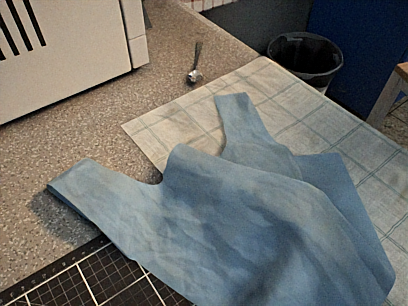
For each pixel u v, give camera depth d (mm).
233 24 1339
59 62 423
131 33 461
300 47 1548
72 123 450
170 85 503
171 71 525
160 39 582
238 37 1407
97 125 448
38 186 385
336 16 1506
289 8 1498
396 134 1710
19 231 349
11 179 391
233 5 1274
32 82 417
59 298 304
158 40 580
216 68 531
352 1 1414
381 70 1457
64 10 387
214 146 425
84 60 443
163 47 567
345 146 428
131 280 315
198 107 471
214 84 503
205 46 570
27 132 439
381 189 386
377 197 378
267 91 495
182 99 481
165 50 561
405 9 1265
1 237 345
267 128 446
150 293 308
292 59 1590
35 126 446
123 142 430
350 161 412
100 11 414
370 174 400
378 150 422
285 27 1569
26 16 366
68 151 419
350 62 1560
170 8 652
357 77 1568
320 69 1552
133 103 477
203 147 424
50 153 416
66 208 367
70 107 470
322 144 429
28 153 416
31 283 312
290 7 1498
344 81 1636
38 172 398
